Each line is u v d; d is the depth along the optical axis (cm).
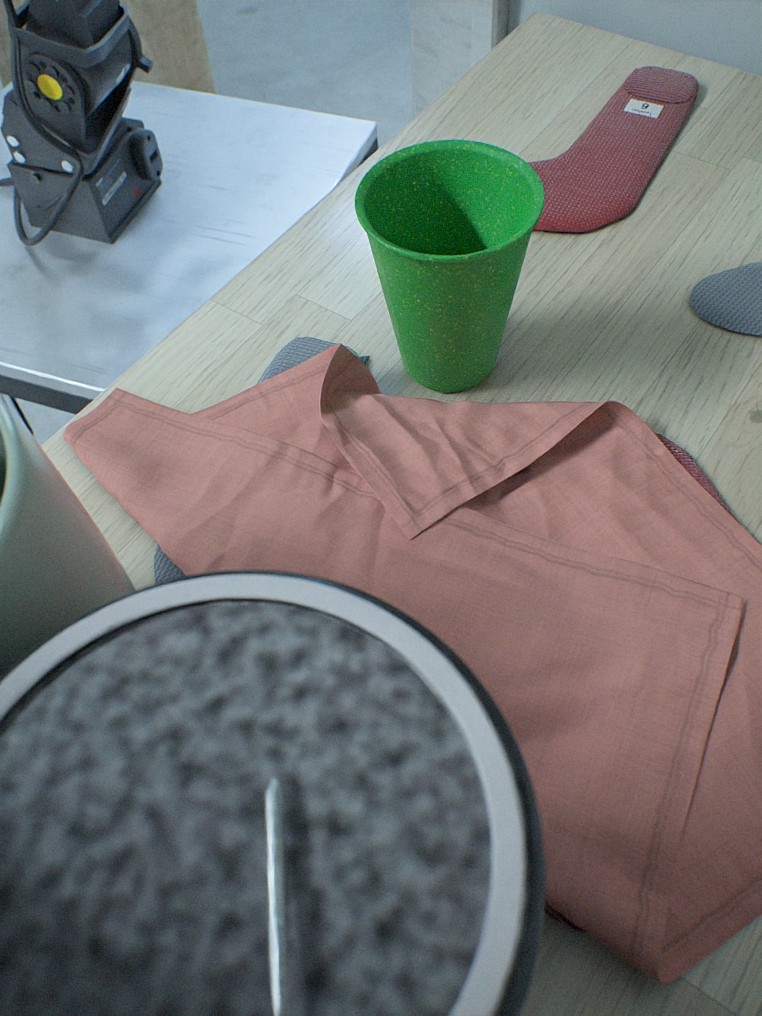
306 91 229.1
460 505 45.0
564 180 58.8
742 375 49.5
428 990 20.0
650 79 64.2
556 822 35.5
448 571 43.4
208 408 50.1
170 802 22.7
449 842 21.7
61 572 29.4
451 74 81.5
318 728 23.5
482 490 45.1
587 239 56.4
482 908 20.9
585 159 59.9
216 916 21.1
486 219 47.1
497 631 41.5
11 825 22.6
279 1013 19.1
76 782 23.1
